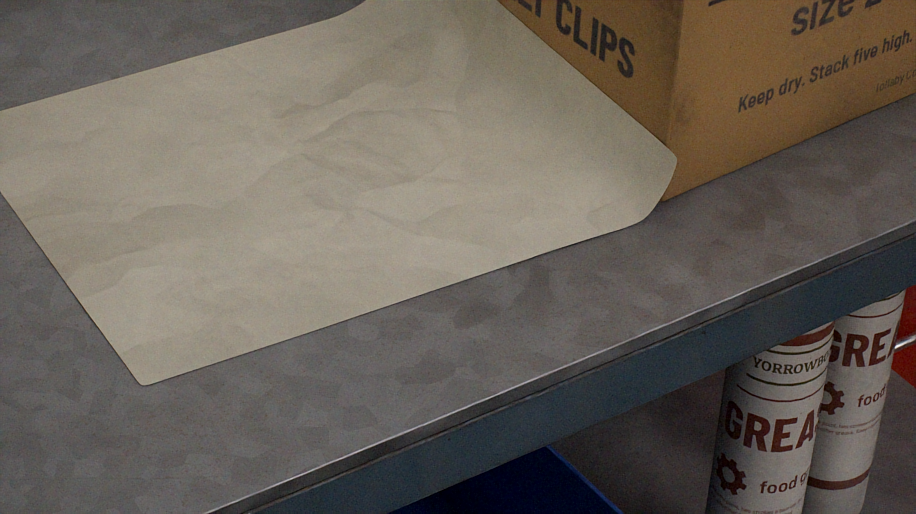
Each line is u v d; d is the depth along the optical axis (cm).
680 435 141.4
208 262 100.3
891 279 106.3
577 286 100.1
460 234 102.7
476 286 99.8
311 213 103.5
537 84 109.7
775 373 118.9
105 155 106.5
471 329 97.5
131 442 90.9
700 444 140.8
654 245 102.7
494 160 107.4
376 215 103.6
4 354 94.8
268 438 91.4
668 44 100.8
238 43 114.8
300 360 95.4
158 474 89.4
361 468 91.6
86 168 105.6
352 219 103.3
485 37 111.9
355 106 110.6
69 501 88.0
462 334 97.2
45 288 98.5
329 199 104.4
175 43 114.6
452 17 113.7
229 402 93.1
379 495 93.1
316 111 110.1
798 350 118.0
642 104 103.8
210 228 102.3
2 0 117.4
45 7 117.0
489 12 111.1
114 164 105.9
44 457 89.9
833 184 107.1
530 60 109.6
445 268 100.7
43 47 113.9
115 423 91.7
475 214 103.9
